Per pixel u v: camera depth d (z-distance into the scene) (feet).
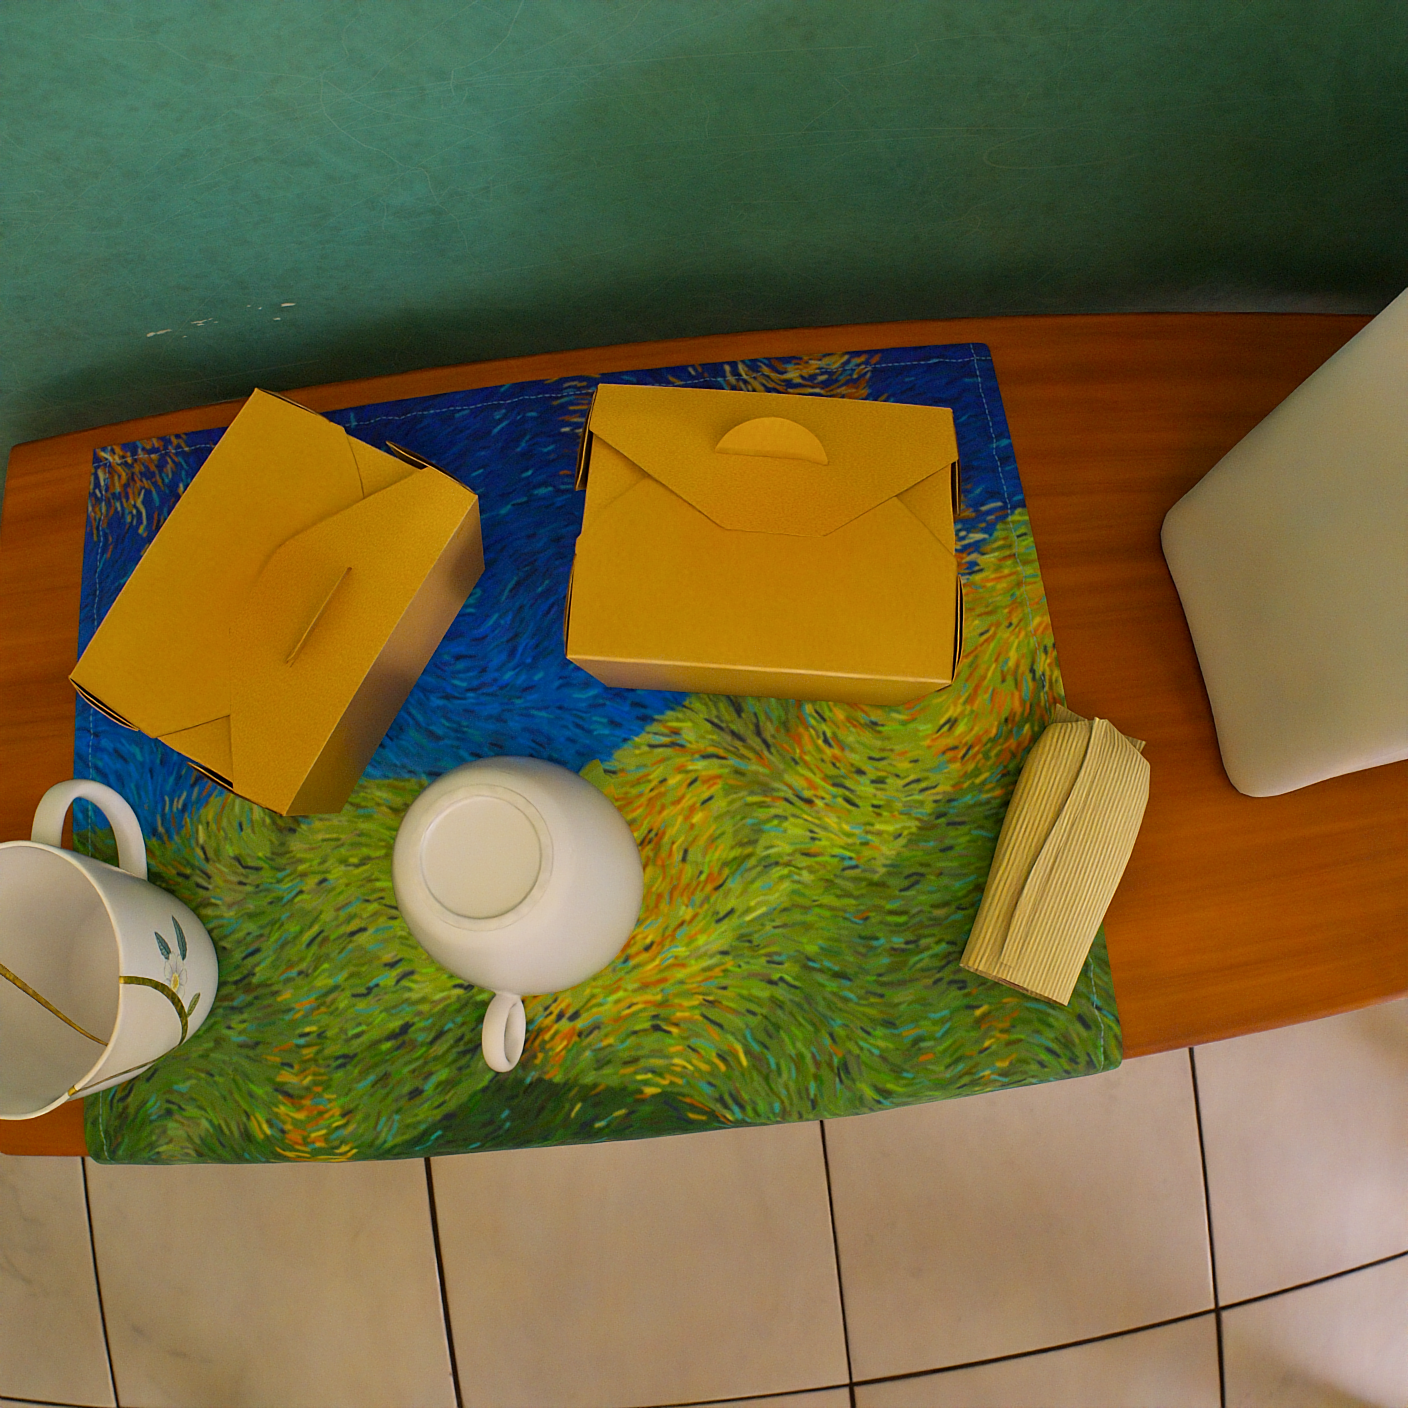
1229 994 1.299
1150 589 1.420
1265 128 1.190
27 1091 1.011
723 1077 1.266
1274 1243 2.577
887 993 1.297
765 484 1.212
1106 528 1.440
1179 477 1.460
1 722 1.364
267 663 1.162
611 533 1.201
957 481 1.220
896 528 1.206
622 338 1.589
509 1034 1.235
